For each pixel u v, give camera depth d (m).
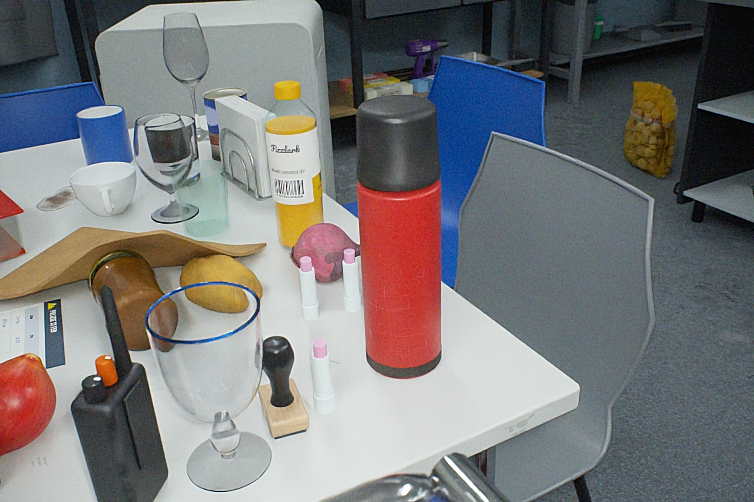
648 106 2.997
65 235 1.041
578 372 1.073
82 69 3.235
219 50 1.743
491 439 0.651
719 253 2.431
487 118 1.601
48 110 1.578
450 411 0.666
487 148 1.177
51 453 0.640
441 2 3.383
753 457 1.604
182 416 0.677
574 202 1.062
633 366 0.963
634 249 0.950
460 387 0.696
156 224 1.060
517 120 1.516
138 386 0.541
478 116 1.624
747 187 2.618
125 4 3.292
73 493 0.597
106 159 1.257
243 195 1.143
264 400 0.661
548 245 1.120
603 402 1.013
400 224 0.632
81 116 1.270
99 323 0.827
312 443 0.637
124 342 0.538
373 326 0.695
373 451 0.624
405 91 3.572
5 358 0.772
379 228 0.639
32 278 0.917
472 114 1.637
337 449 0.628
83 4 2.685
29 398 0.620
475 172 1.662
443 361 0.734
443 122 1.711
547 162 1.100
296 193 0.920
